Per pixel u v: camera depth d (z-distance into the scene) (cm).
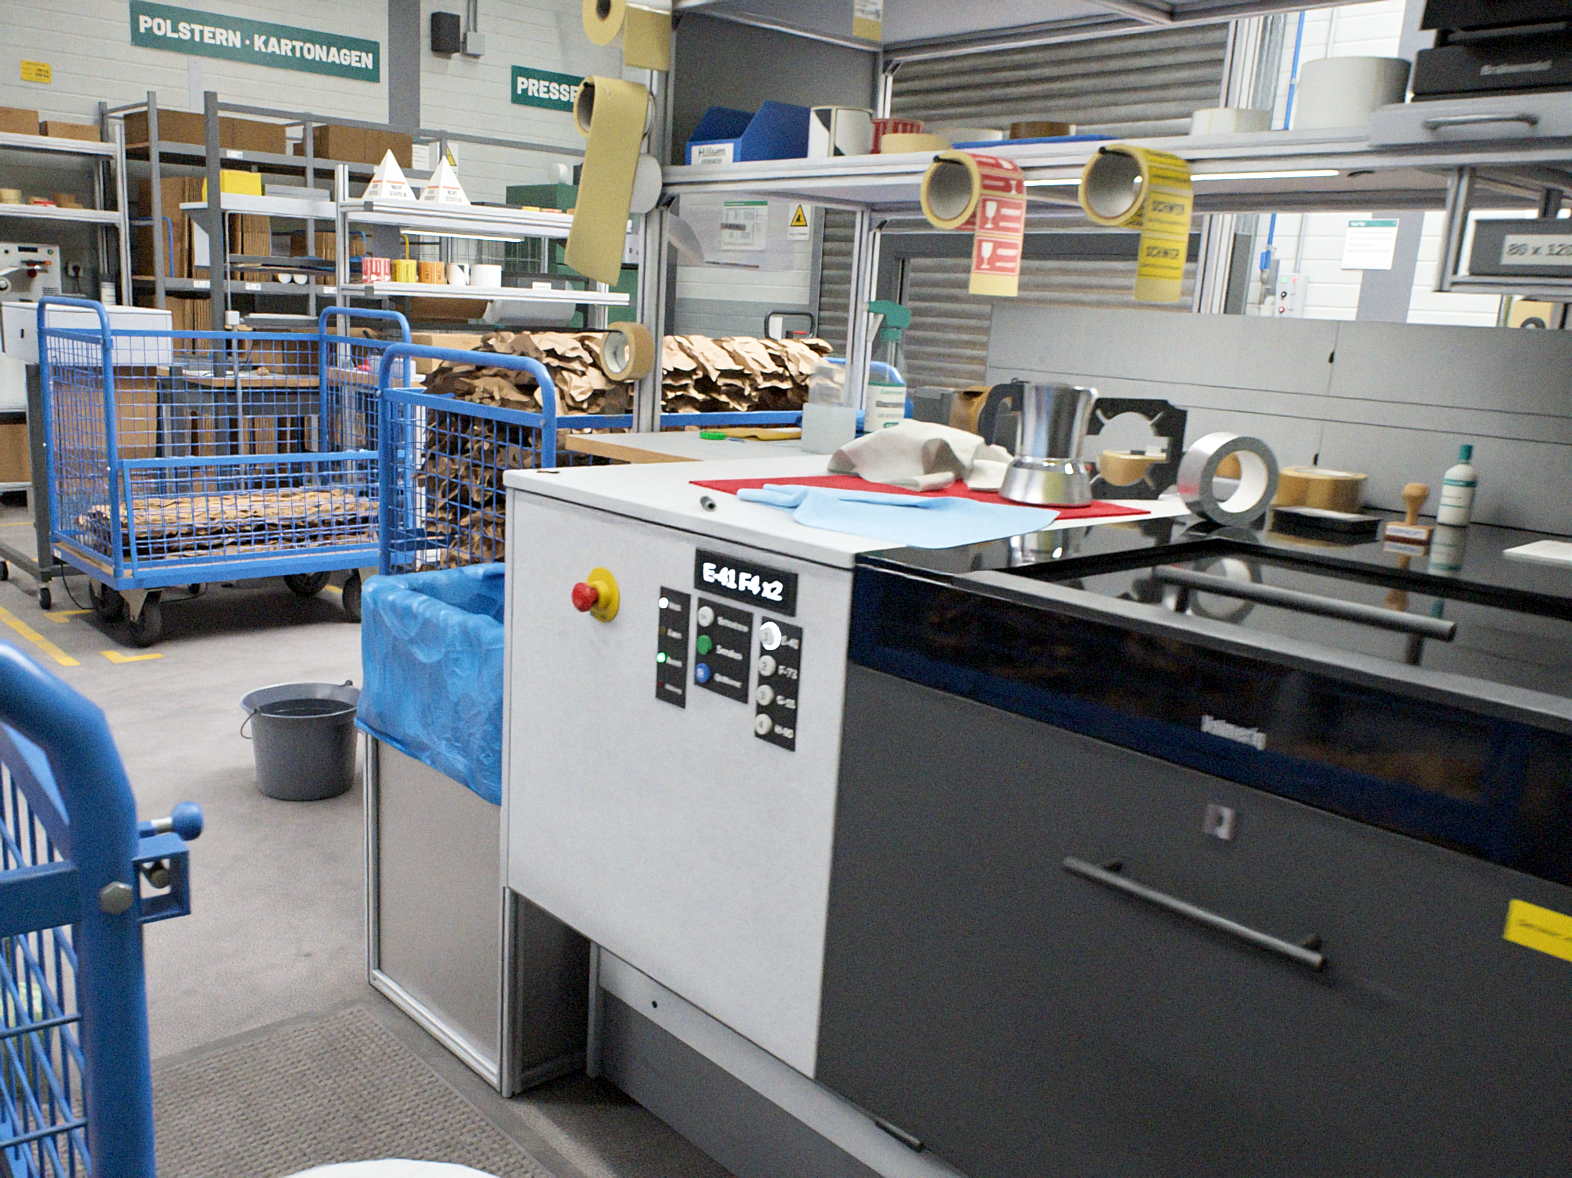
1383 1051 105.3
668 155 252.9
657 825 172.6
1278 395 205.6
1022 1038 132.0
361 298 871.6
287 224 830.8
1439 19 153.7
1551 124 141.6
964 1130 139.1
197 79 779.6
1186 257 353.7
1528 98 144.6
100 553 463.5
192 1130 205.4
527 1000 218.9
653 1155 206.8
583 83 240.3
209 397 564.5
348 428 568.4
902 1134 144.9
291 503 483.6
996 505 175.8
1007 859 130.8
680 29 250.9
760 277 878.4
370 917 248.7
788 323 864.2
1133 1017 122.1
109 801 57.0
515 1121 212.8
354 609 515.4
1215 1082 116.6
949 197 194.2
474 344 536.6
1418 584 145.6
